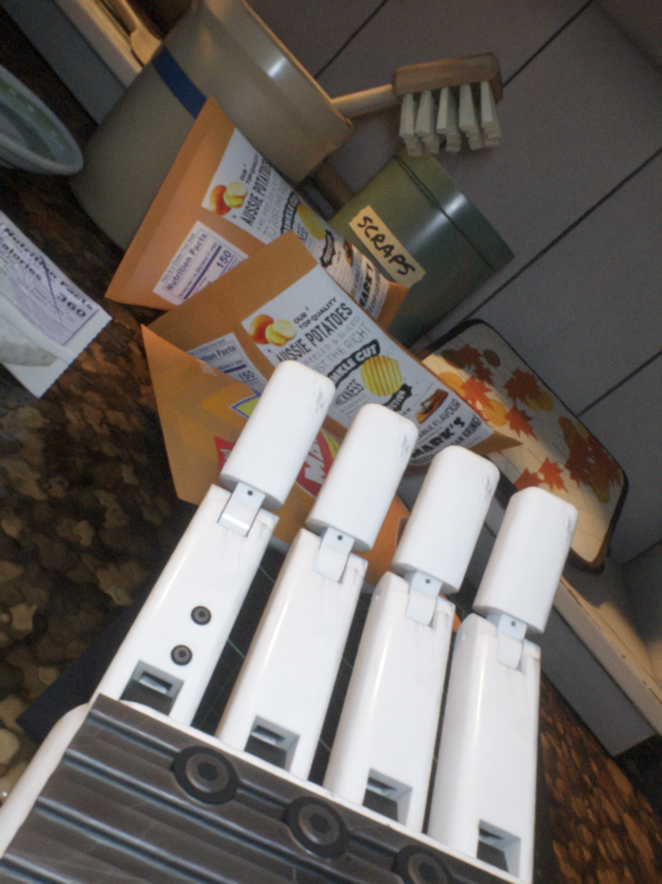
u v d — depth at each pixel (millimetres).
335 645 121
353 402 327
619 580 640
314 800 87
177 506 277
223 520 133
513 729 124
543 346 703
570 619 458
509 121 683
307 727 109
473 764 117
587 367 693
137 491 263
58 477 234
